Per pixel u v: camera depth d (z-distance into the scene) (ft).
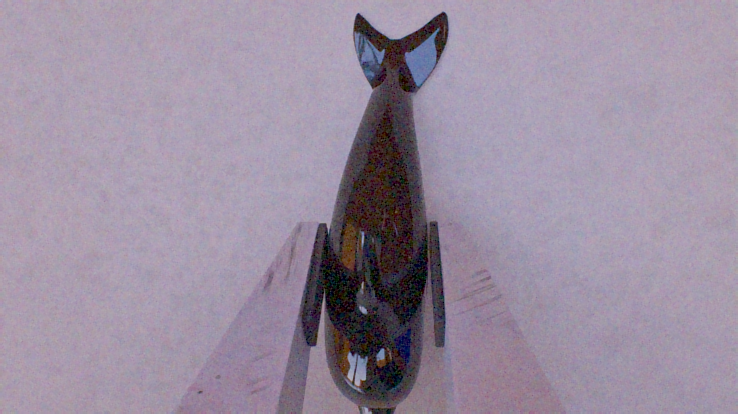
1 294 0.586
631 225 0.476
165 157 0.546
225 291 0.543
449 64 0.494
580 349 0.489
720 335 0.469
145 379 0.563
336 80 0.513
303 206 0.525
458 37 0.492
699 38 0.459
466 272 0.376
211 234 0.542
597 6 0.471
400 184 0.401
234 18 0.526
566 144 0.481
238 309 0.542
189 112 0.539
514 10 0.483
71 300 0.572
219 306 0.545
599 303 0.484
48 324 0.579
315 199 0.522
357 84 0.510
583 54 0.475
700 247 0.468
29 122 0.569
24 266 0.580
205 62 0.533
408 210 0.397
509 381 0.297
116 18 0.546
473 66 0.491
